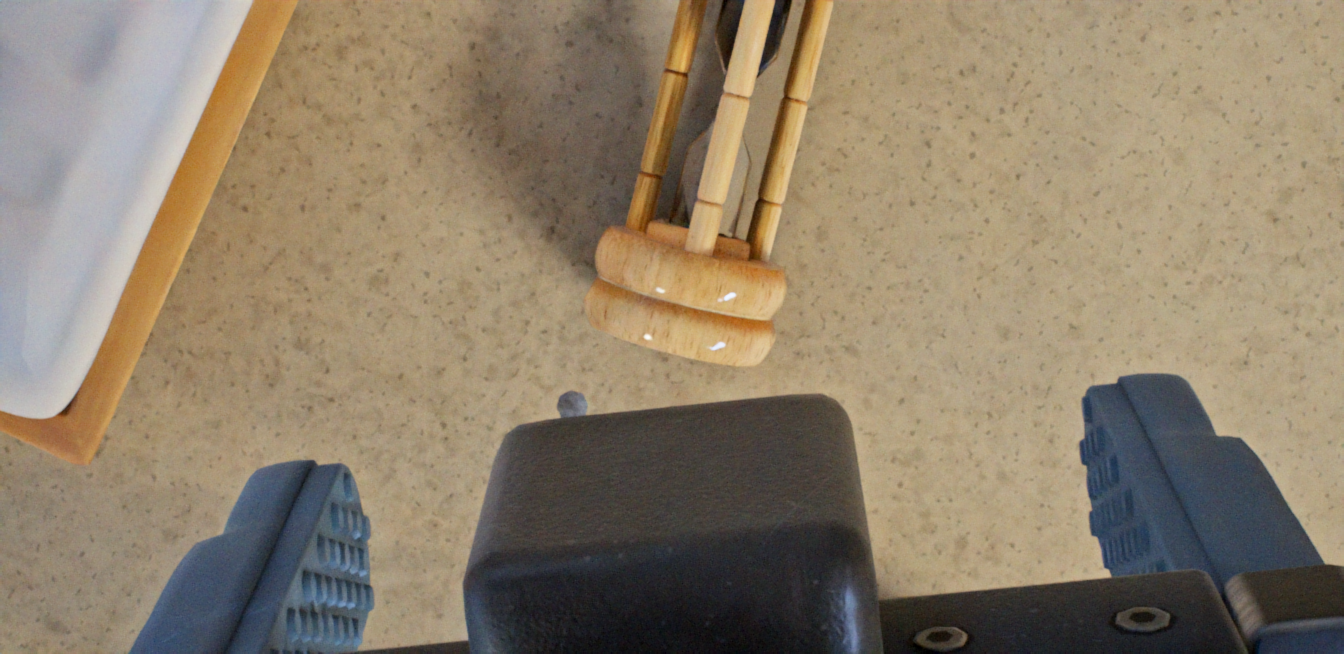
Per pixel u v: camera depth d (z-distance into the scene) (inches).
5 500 16.83
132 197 14.58
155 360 16.69
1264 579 7.29
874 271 16.58
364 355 16.68
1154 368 16.66
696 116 16.45
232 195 16.54
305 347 16.68
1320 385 16.67
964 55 16.38
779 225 16.54
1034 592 6.82
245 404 16.73
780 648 5.68
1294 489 16.77
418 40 16.39
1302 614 7.03
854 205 16.52
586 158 16.49
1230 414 16.70
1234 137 16.44
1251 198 16.50
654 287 15.34
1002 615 6.70
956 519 16.81
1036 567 16.85
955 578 16.87
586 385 16.70
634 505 5.92
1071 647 6.45
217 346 16.68
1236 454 8.42
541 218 16.55
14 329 15.11
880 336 16.64
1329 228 16.52
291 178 16.52
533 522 5.89
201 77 14.49
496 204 16.54
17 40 15.44
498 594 5.67
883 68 16.40
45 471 16.80
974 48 16.37
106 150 15.22
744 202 16.52
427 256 16.59
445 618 16.93
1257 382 16.67
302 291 16.62
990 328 16.63
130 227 14.60
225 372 16.70
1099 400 9.19
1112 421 8.95
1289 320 16.61
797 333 16.64
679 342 15.33
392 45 16.40
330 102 16.45
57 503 16.83
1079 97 16.41
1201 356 16.65
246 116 15.04
